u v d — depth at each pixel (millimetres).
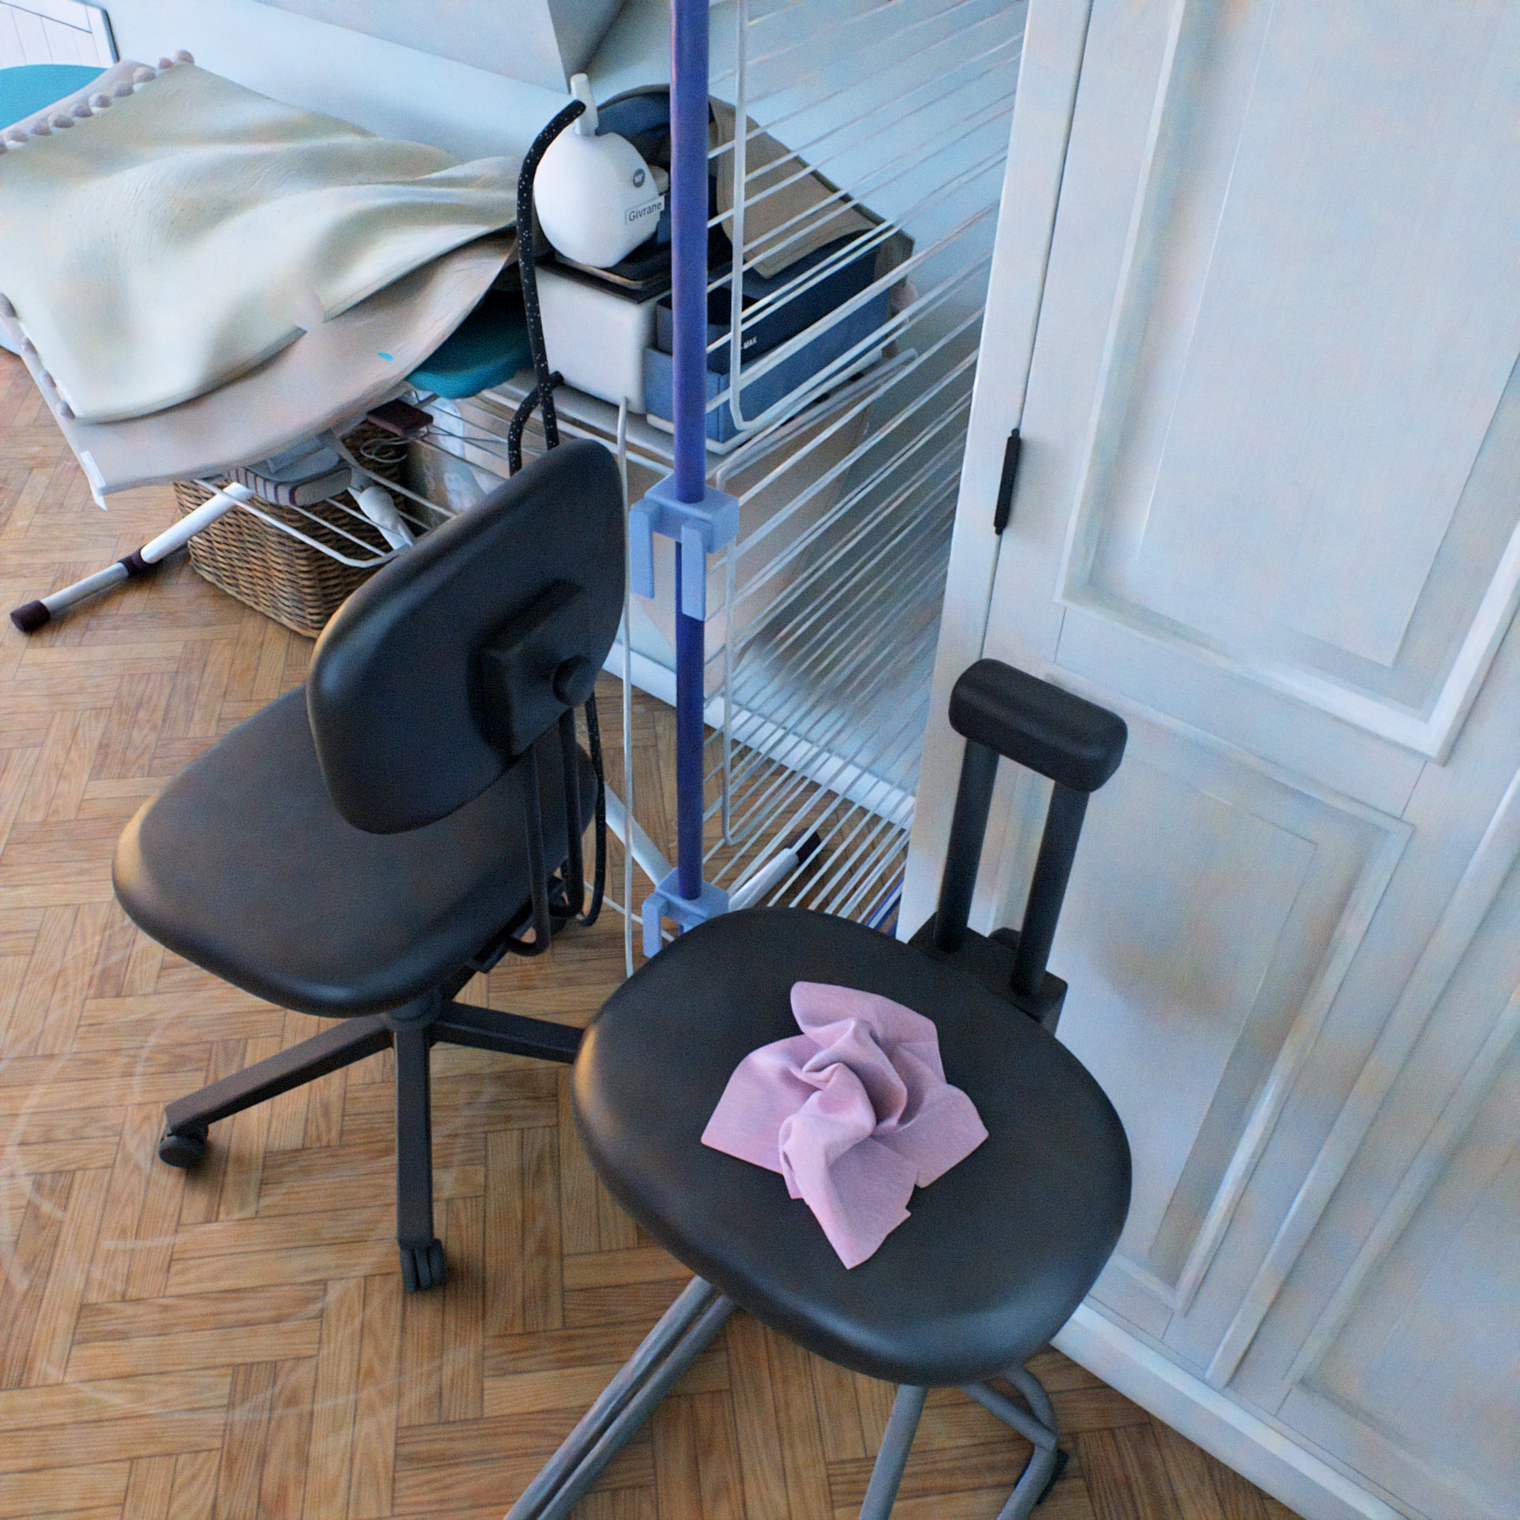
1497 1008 992
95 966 1912
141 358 1670
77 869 2043
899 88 1541
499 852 1448
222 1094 1655
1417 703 918
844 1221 874
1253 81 781
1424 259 772
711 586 1925
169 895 1393
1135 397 930
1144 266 873
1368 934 1027
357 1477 1435
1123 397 932
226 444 1674
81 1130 1723
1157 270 876
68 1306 1558
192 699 2333
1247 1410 1423
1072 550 1009
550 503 1178
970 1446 1479
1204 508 932
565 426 1375
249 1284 1584
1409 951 1013
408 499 2542
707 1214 900
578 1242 1635
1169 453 927
